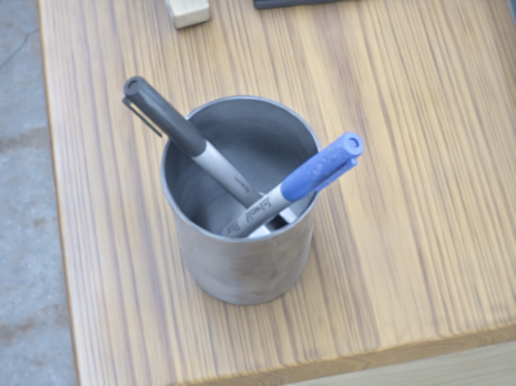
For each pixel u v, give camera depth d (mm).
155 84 624
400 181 595
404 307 563
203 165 505
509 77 625
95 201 591
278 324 559
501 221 584
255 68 628
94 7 649
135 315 562
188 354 552
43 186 1623
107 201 591
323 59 631
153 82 625
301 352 553
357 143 446
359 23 642
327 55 632
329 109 616
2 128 1669
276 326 559
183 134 483
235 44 636
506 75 626
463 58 631
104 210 589
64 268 575
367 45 635
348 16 645
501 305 563
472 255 576
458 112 615
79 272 573
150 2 650
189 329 558
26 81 1707
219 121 521
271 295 556
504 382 674
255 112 517
